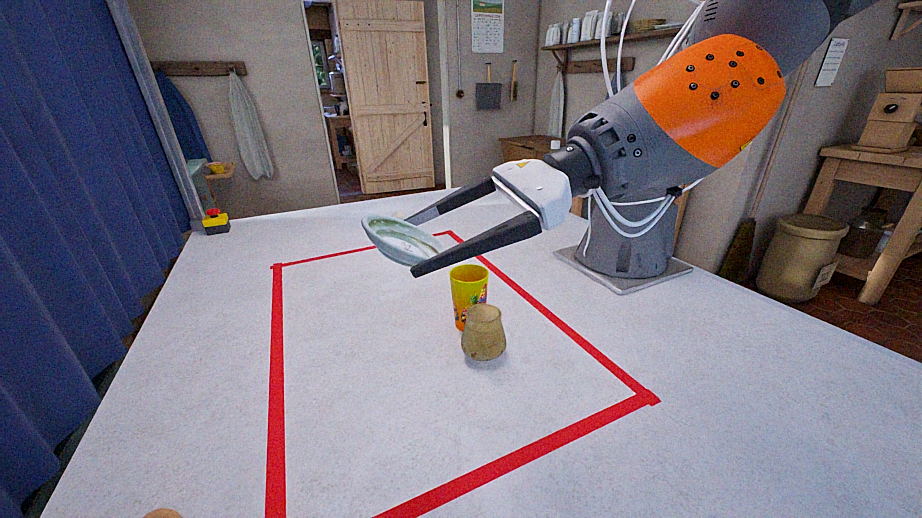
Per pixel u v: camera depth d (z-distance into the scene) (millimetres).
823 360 672
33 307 521
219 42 2347
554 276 976
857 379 629
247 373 668
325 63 6653
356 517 443
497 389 623
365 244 1192
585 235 1017
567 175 366
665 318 797
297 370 673
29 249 575
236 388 635
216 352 722
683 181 399
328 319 816
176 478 491
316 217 1441
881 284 2129
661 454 510
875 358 674
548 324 785
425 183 4738
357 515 445
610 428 549
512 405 592
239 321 816
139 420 578
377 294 909
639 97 355
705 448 517
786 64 413
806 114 2026
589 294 892
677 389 616
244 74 2448
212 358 706
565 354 699
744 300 856
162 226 1089
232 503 461
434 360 690
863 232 2261
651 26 2117
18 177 560
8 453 454
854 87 2125
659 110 345
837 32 1856
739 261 2246
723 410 575
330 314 834
